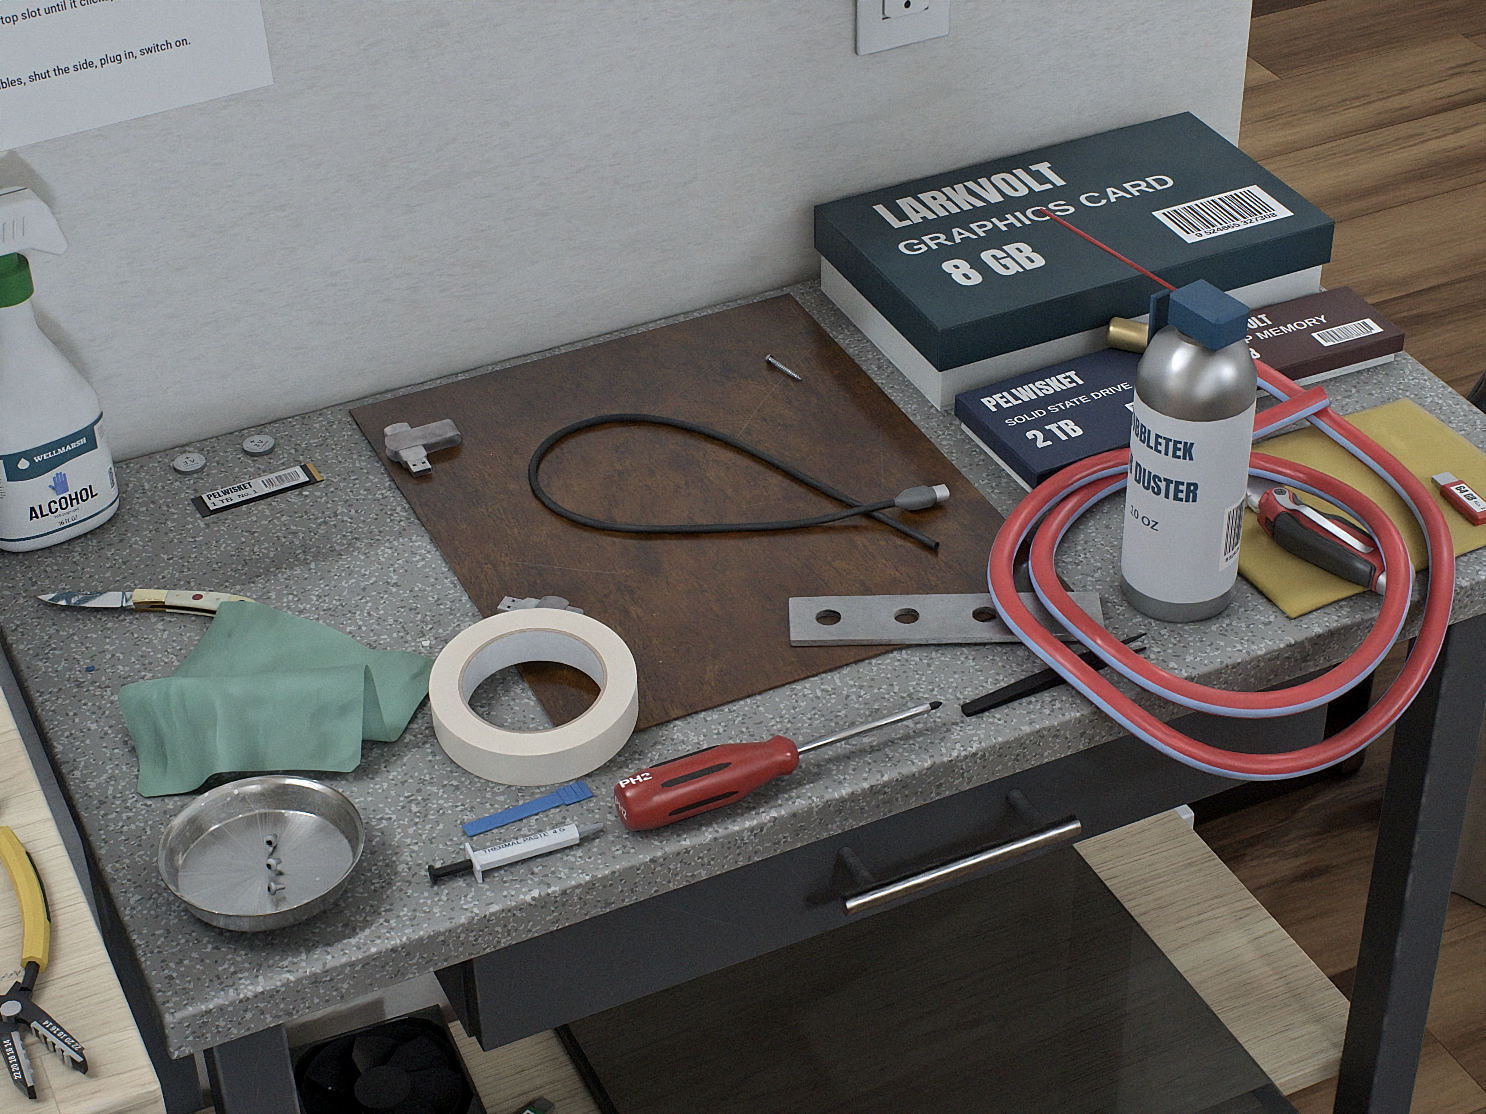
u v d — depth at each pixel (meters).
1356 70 3.720
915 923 2.091
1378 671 2.673
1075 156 1.861
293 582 1.595
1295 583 1.568
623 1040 1.999
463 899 1.376
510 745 1.434
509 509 1.645
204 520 1.647
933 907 2.105
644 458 1.686
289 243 1.688
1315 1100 2.227
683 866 1.413
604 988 1.505
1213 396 1.454
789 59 1.776
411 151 1.690
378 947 1.350
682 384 1.754
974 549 1.603
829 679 1.512
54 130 1.578
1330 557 1.565
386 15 1.632
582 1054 1.982
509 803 1.434
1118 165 1.849
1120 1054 1.978
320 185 1.675
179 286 1.671
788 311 1.823
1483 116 3.604
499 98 1.697
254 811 1.414
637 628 1.548
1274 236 1.768
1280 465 1.617
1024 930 2.083
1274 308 1.775
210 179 1.640
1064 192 1.820
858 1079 1.964
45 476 1.597
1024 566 1.588
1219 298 1.448
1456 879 2.407
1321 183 3.467
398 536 1.630
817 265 1.879
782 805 1.428
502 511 1.644
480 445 1.702
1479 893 2.398
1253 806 2.517
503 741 1.436
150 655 1.542
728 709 1.492
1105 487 1.636
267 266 1.690
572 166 1.748
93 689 1.518
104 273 1.644
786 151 1.815
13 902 1.208
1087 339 1.748
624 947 1.494
